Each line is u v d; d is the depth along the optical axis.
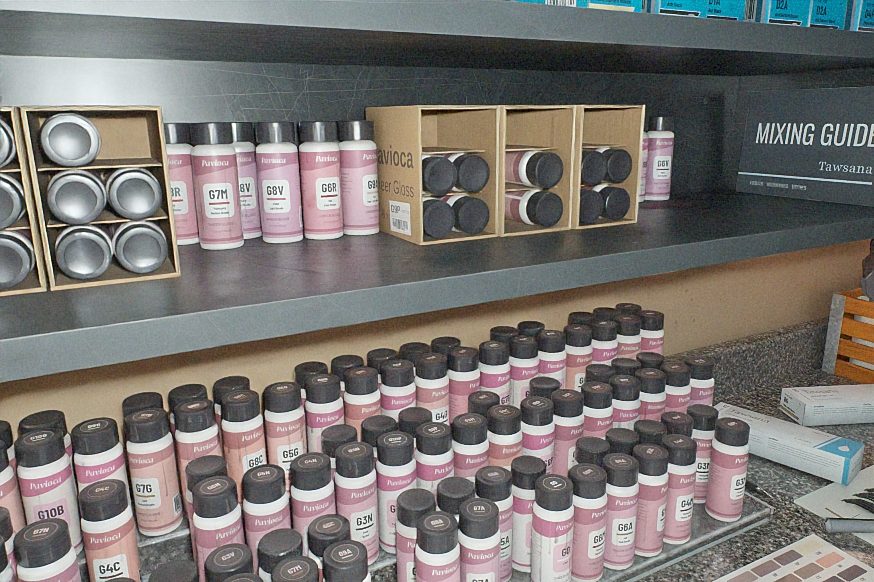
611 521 0.555
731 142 0.860
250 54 0.486
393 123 0.532
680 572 0.583
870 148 0.700
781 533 0.635
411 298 0.406
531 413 0.582
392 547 0.536
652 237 0.542
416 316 0.700
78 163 0.387
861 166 0.709
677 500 0.585
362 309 0.391
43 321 0.333
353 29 0.353
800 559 0.596
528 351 0.652
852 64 0.653
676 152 0.816
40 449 0.458
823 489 0.703
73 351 0.321
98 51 0.453
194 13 0.314
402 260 0.465
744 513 0.667
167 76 0.527
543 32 0.409
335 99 0.597
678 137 0.812
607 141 0.633
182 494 0.528
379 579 0.578
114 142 0.480
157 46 0.426
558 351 0.670
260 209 0.532
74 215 0.391
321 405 0.558
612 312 0.752
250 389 0.569
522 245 0.514
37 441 0.463
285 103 0.576
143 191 0.408
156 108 0.397
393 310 0.401
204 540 0.457
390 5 0.358
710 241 0.526
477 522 0.477
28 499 0.464
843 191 0.727
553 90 0.708
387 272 0.430
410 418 0.566
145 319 0.334
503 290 0.438
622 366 0.677
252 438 0.530
